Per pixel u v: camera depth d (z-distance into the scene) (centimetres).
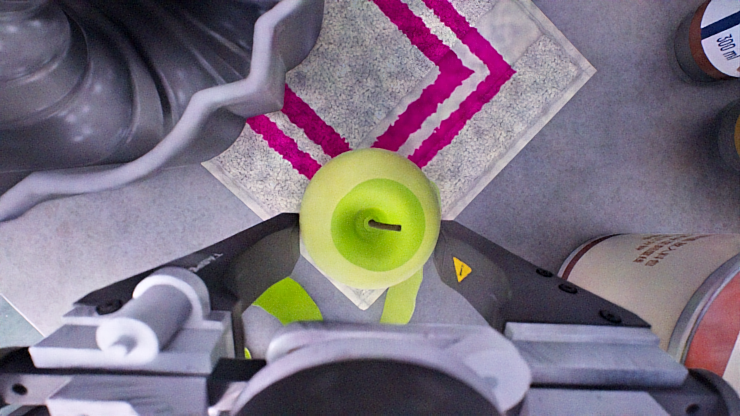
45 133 16.6
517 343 7.4
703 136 21.6
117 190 19.3
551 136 20.9
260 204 19.5
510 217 21.0
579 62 20.3
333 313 20.6
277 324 20.4
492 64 19.9
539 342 7.5
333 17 19.1
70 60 17.6
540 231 21.2
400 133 19.8
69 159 16.4
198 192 19.6
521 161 20.8
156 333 5.9
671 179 21.6
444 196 20.2
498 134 20.2
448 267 13.6
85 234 19.3
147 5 14.9
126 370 6.6
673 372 6.9
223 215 19.8
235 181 19.3
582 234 21.4
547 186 21.0
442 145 20.0
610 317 8.1
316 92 19.3
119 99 18.1
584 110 20.9
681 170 21.6
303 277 20.3
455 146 20.1
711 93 21.4
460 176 20.2
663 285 13.7
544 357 7.0
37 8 17.1
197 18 16.8
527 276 10.1
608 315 8.2
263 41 9.5
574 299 8.9
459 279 13.1
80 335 6.9
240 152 19.2
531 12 19.9
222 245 11.1
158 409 5.8
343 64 19.3
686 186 21.7
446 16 19.6
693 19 19.3
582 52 20.7
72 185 9.5
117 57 17.0
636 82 21.0
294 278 20.3
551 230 21.2
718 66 18.8
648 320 13.5
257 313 20.3
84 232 19.3
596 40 20.7
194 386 6.3
